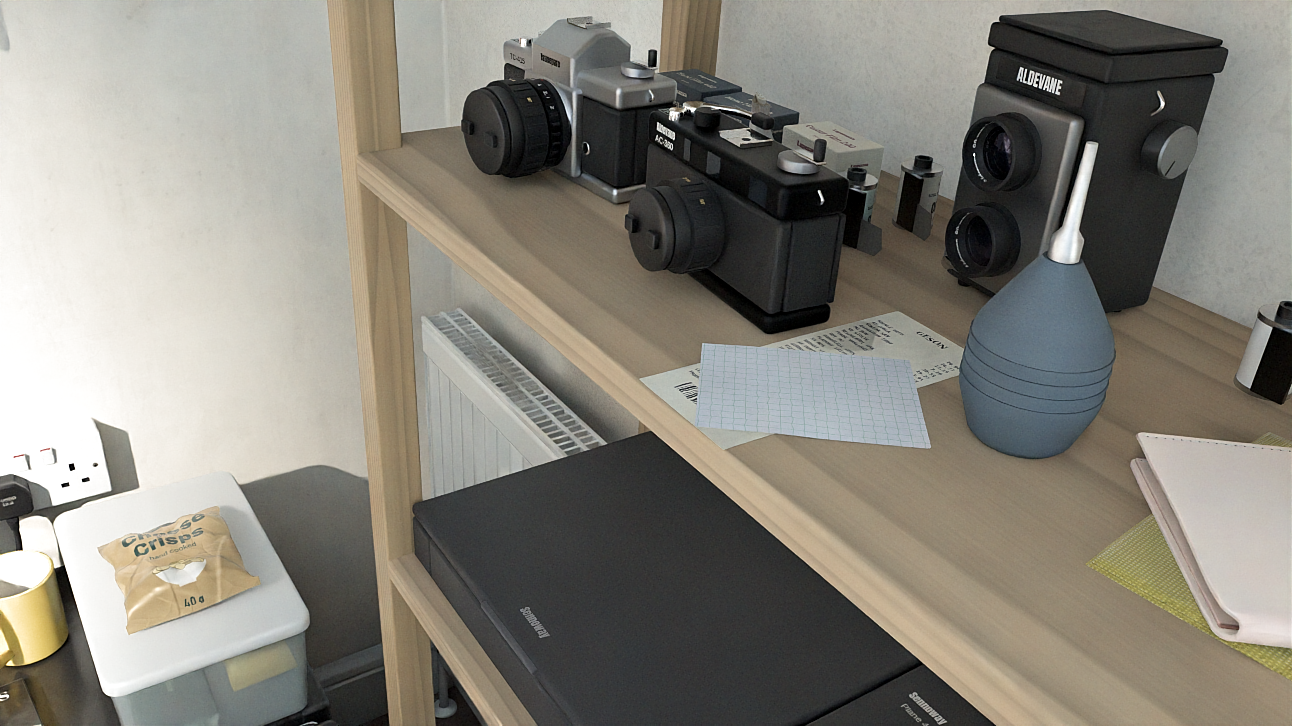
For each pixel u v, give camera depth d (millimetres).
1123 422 479
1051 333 417
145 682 992
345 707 1733
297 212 1349
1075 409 427
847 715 710
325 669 1686
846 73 792
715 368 498
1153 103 507
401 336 817
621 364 498
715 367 499
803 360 510
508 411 1234
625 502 899
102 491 1322
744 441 446
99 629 1037
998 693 340
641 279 582
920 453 447
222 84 1234
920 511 411
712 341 524
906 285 596
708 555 844
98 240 1232
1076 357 417
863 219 623
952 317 563
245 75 1244
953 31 703
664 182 551
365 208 756
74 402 1296
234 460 1448
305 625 1070
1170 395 503
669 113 577
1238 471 418
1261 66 548
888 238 655
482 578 805
